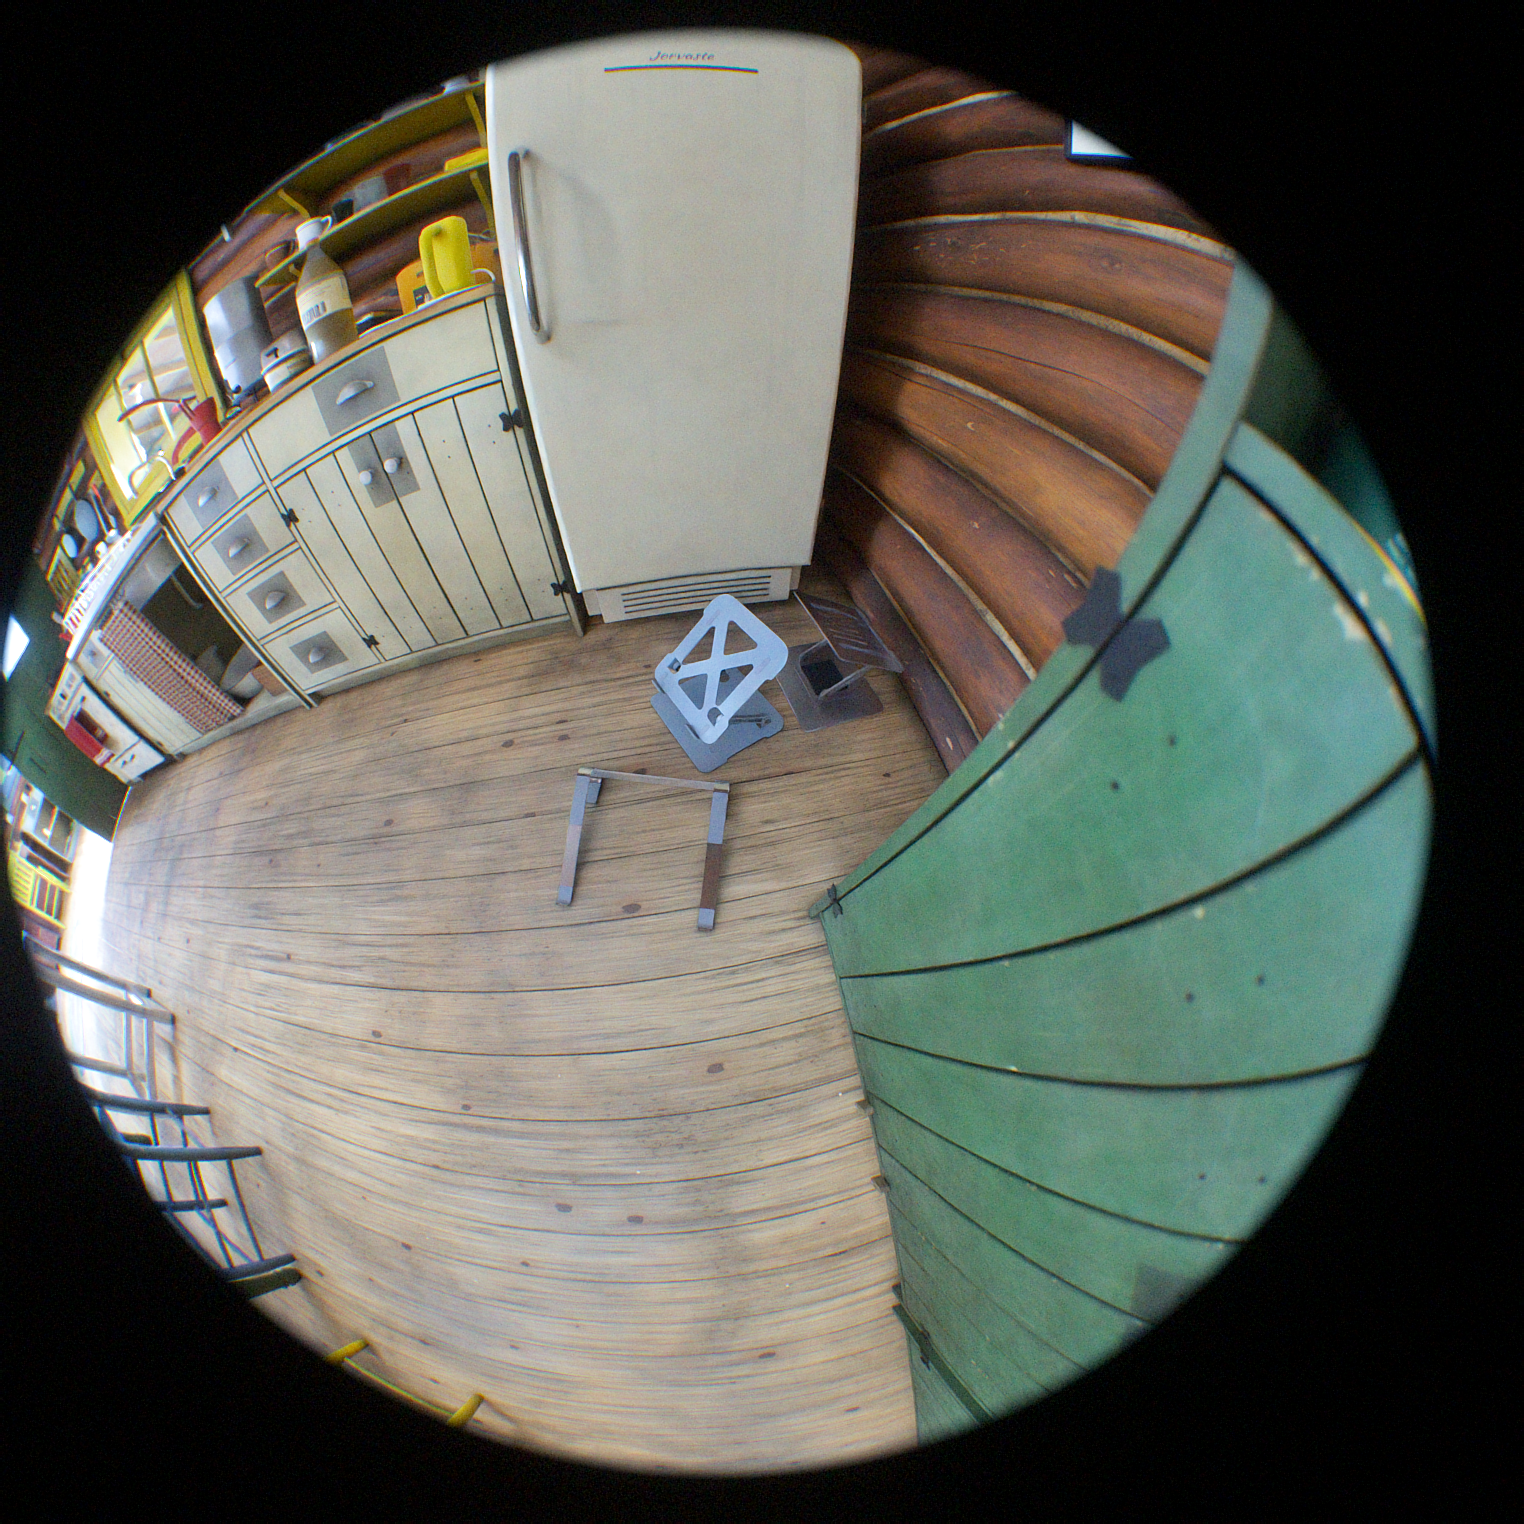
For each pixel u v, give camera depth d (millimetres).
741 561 941
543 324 407
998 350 352
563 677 1020
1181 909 90
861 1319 233
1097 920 136
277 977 544
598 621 1136
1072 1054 136
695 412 614
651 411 598
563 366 485
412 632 919
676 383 558
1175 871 94
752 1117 516
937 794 280
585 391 536
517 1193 404
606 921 703
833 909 558
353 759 887
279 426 340
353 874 716
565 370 492
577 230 270
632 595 989
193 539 369
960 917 260
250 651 989
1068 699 152
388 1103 457
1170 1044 76
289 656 803
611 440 632
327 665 891
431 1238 294
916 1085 320
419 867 740
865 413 852
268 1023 471
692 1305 284
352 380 362
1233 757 68
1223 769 73
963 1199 196
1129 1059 97
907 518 795
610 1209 408
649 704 968
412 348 372
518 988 626
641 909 716
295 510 508
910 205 269
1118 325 159
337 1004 549
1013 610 555
